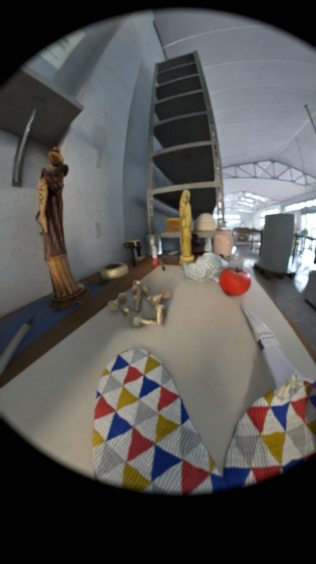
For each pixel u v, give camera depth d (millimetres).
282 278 1481
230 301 153
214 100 1414
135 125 464
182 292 190
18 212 112
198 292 187
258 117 1789
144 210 739
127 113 270
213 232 535
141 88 357
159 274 274
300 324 597
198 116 407
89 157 207
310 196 5266
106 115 192
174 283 225
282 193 7751
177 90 398
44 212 91
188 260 337
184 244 338
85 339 78
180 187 526
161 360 72
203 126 490
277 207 10578
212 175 843
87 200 240
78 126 135
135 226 652
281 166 4535
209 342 89
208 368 62
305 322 591
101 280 230
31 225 150
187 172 801
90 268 266
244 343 80
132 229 625
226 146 3514
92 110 141
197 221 641
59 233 121
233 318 118
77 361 52
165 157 577
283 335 74
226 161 4779
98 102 140
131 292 184
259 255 3070
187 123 469
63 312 107
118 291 191
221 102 1461
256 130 2401
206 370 61
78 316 110
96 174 248
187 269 233
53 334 68
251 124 2152
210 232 540
